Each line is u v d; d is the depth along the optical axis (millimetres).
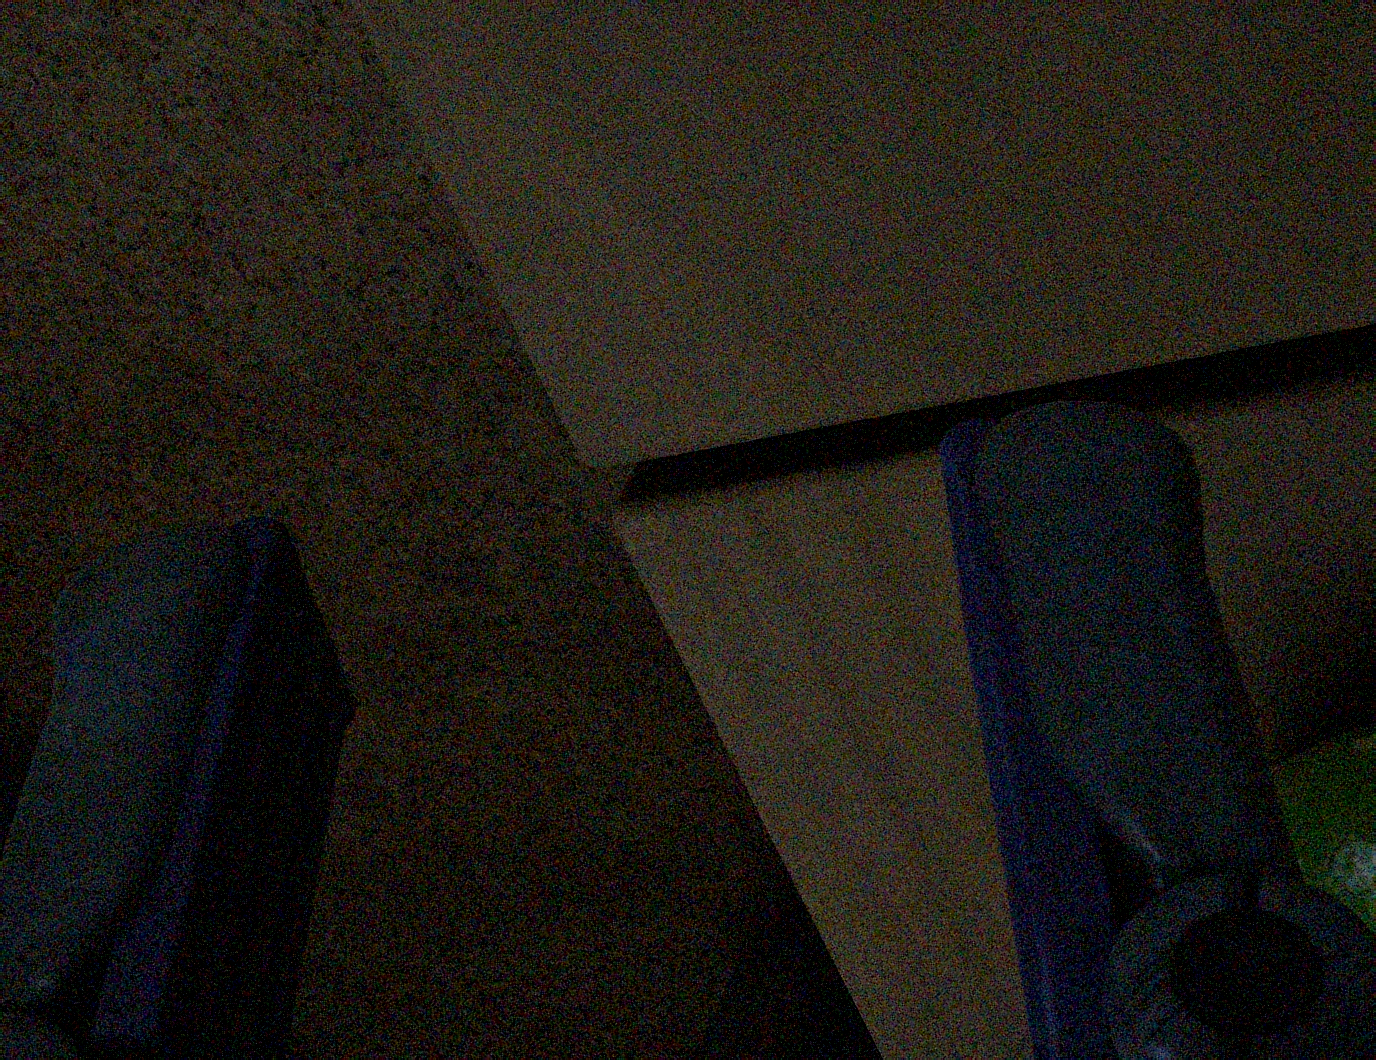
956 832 349
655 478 332
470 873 1772
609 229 300
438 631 1621
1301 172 268
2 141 1462
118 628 124
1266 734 320
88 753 119
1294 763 298
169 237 1472
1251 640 311
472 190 302
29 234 1503
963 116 276
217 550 128
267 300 1481
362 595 1620
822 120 281
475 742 1680
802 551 324
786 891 1685
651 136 289
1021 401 309
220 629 124
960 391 300
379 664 1658
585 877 1737
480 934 1814
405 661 1649
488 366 1464
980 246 286
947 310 293
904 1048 383
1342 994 94
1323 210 270
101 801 115
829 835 357
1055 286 286
